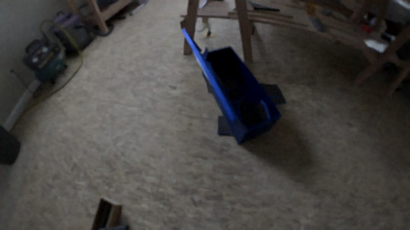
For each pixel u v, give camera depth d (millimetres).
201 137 789
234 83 914
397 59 660
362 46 738
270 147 738
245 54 1048
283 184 631
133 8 1991
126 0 1772
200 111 876
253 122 791
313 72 1026
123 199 615
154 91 977
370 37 817
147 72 1086
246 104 816
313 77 997
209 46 1222
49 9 1049
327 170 638
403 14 919
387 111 789
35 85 1131
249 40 946
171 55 1181
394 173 535
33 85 1105
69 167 690
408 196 429
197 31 1376
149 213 584
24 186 577
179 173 689
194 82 1001
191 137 791
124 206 596
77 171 680
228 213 581
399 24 1028
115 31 1568
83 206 574
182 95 946
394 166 559
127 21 1701
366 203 495
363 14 967
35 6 868
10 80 820
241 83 915
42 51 912
